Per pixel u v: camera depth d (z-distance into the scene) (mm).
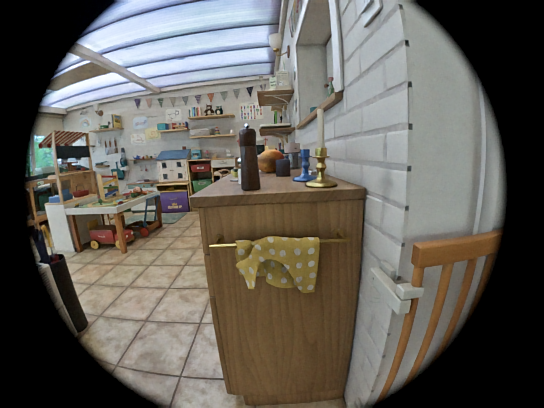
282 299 582
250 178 561
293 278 496
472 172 362
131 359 849
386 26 363
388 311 425
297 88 1404
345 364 630
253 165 559
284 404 668
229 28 2029
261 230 546
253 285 442
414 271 330
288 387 649
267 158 1009
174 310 1220
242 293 578
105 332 999
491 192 340
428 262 316
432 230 383
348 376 650
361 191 522
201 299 1327
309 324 597
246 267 459
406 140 356
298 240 497
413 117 346
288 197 525
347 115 623
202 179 3796
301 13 1060
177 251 2051
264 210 536
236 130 3688
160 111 3628
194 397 694
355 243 552
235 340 609
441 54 324
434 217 378
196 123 3661
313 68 1372
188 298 1337
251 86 3539
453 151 356
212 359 886
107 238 2119
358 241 551
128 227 2488
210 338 1011
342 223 542
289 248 490
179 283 1508
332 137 778
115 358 836
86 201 2247
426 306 415
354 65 536
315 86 1393
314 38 1250
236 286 575
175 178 3515
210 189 620
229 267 564
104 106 3601
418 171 363
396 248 401
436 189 369
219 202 528
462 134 350
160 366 832
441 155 357
